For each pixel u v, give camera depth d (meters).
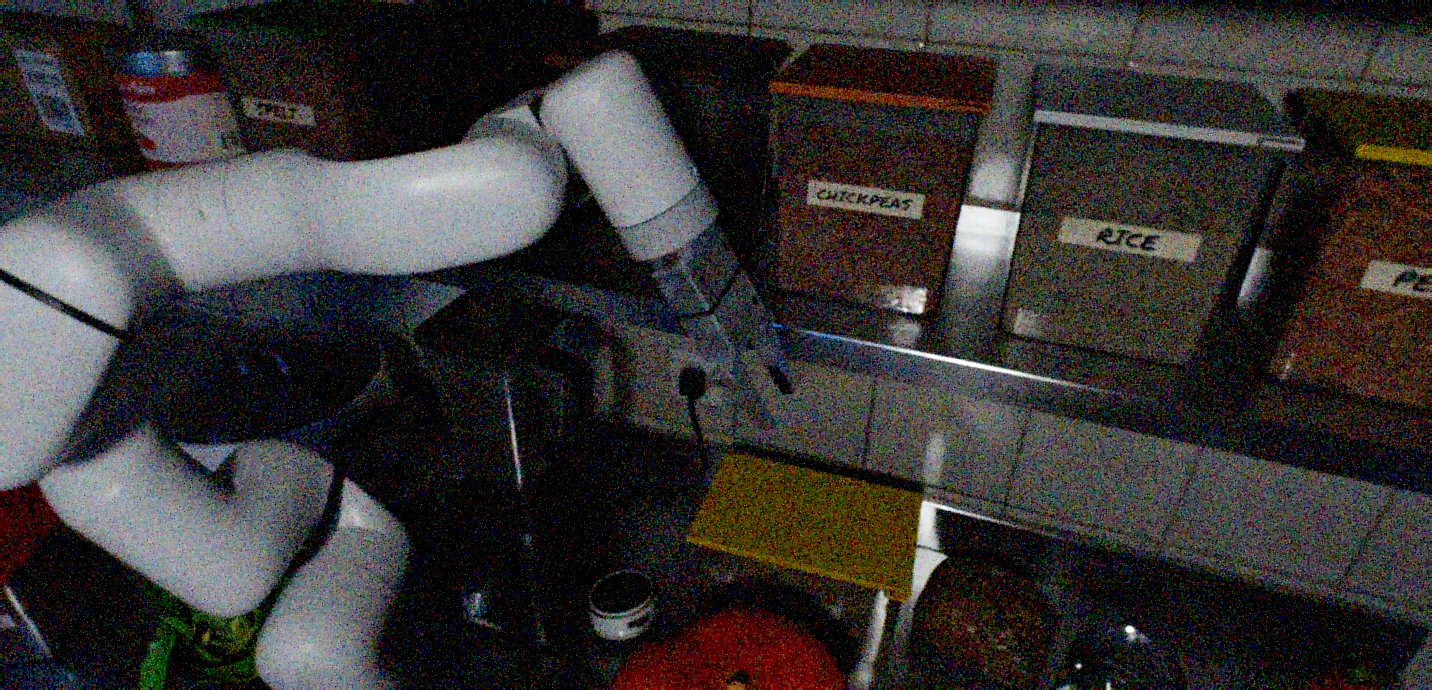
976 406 1.025
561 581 0.958
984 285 0.783
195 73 0.940
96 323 0.444
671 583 1.076
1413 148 0.529
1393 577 0.940
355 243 0.474
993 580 0.994
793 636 0.774
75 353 0.452
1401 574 0.935
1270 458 0.610
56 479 0.564
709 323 0.584
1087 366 0.659
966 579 0.989
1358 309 0.596
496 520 0.939
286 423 1.006
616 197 0.532
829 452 1.146
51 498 0.566
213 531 0.604
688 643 0.775
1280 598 0.984
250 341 1.158
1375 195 0.586
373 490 1.047
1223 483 0.958
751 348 0.732
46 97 1.042
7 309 0.433
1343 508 0.921
